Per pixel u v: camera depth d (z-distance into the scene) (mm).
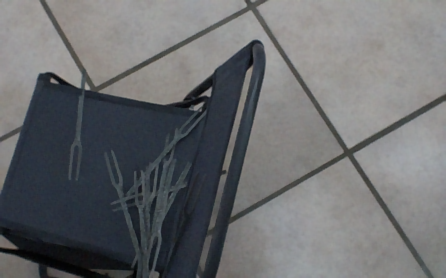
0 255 1361
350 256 1361
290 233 1372
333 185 1396
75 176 1060
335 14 1488
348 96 1442
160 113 1084
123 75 1456
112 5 1493
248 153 1412
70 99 1088
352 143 1417
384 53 1466
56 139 1072
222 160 875
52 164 1062
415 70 1457
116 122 1082
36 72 1455
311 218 1379
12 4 1494
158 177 1057
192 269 855
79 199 1052
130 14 1488
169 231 1036
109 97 1092
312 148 1415
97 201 1051
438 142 1418
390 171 1403
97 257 1068
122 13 1489
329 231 1373
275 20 1485
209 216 858
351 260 1359
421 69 1457
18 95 1443
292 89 1446
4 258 1359
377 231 1373
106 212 1047
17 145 1070
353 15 1488
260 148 1415
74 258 1104
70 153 1069
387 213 1384
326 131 1424
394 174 1402
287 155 1411
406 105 1438
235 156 841
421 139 1420
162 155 1060
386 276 1351
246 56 915
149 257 1026
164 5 1494
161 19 1485
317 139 1420
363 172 1404
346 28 1480
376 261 1358
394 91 1445
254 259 1359
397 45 1471
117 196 1053
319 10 1491
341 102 1439
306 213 1382
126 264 1070
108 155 1069
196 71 1456
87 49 1468
